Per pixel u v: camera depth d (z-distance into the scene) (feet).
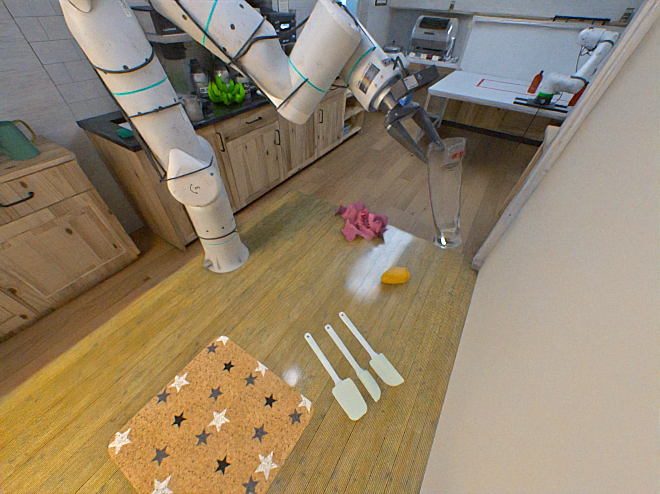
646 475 0.551
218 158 6.573
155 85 1.571
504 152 12.138
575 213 1.407
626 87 1.514
